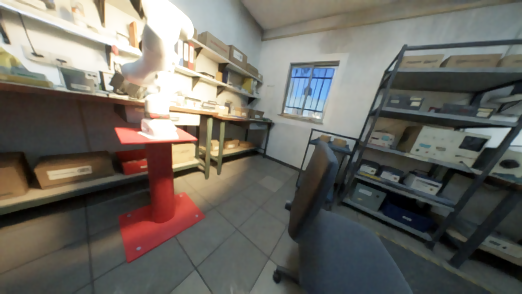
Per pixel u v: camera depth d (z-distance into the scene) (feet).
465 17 3.811
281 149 8.303
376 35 5.031
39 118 2.793
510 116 3.580
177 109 3.246
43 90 1.715
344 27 5.561
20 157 2.378
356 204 4.747
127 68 1.814
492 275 3.237
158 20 1.583
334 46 5.897
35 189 2.405
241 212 3.747
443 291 2.634
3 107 2.444
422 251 3.606
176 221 2.998
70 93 1.899
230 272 2.294
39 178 2.360
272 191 5.144
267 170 7.016
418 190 3.747
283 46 7.288
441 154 3.492
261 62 8.267
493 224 2.843
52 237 2.209
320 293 1.207
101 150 3.742
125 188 3.682
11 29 2.303
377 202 4.465
